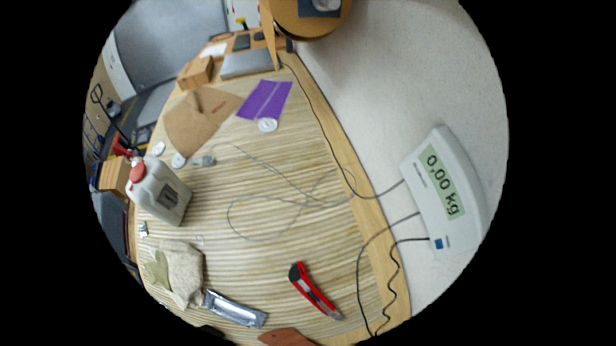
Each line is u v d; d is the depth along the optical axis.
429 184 0.166
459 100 0.134
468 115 0.123
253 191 0.399
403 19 0.181
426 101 0.199
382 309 0.180
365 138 0.418
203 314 0.163
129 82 2.193
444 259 0.138
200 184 0.405
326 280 0.260
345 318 0.184
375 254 0.288
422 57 0.179
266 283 0.256
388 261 0.270
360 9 0.276
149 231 0.289
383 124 0.329
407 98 0.241
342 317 0.183
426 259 0.189
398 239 0.299
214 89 0.695
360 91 0.392
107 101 1.764
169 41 2.035
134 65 1.959
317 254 0.301
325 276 0.266
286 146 0.488
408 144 0.261
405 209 0.280
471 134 0.122
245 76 0.760
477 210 0.078
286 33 0.319
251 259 0.291
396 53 0.233
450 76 0.139
